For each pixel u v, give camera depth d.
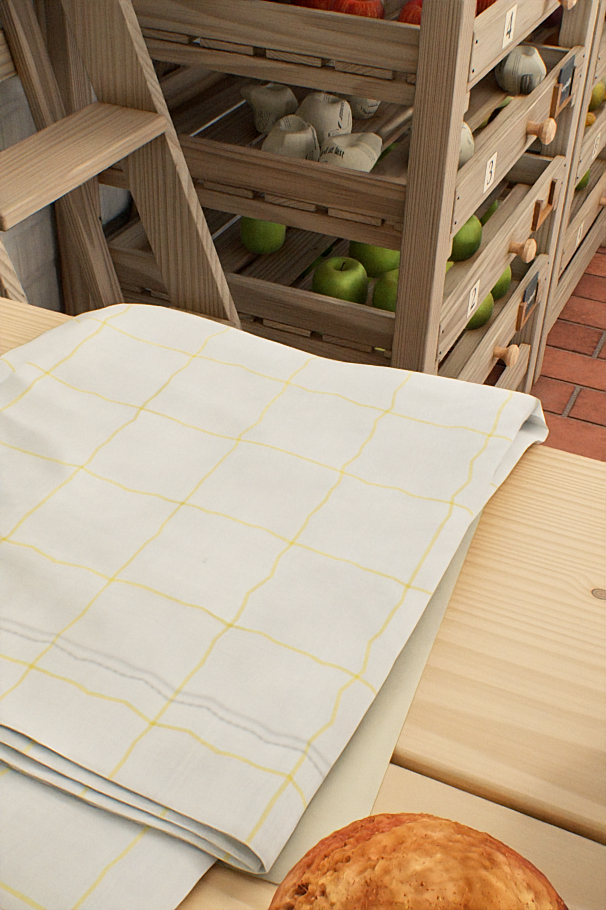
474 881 0.238
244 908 0.305
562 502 0.450
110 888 0.302
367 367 0.513
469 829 0.265
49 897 0.301
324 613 0.383
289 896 0.254
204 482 0.439
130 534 0.415
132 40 1.228
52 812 0.322
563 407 2.104
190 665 0.362
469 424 0.468
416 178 1.235
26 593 0.389
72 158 1.149
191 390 0.490
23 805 0.323
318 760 0.334
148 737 0.339
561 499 0.451
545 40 1.923
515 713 0.362
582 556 0.424
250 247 1.624
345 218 1.353
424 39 1.150
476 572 0.415
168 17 1.311
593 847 0.323
